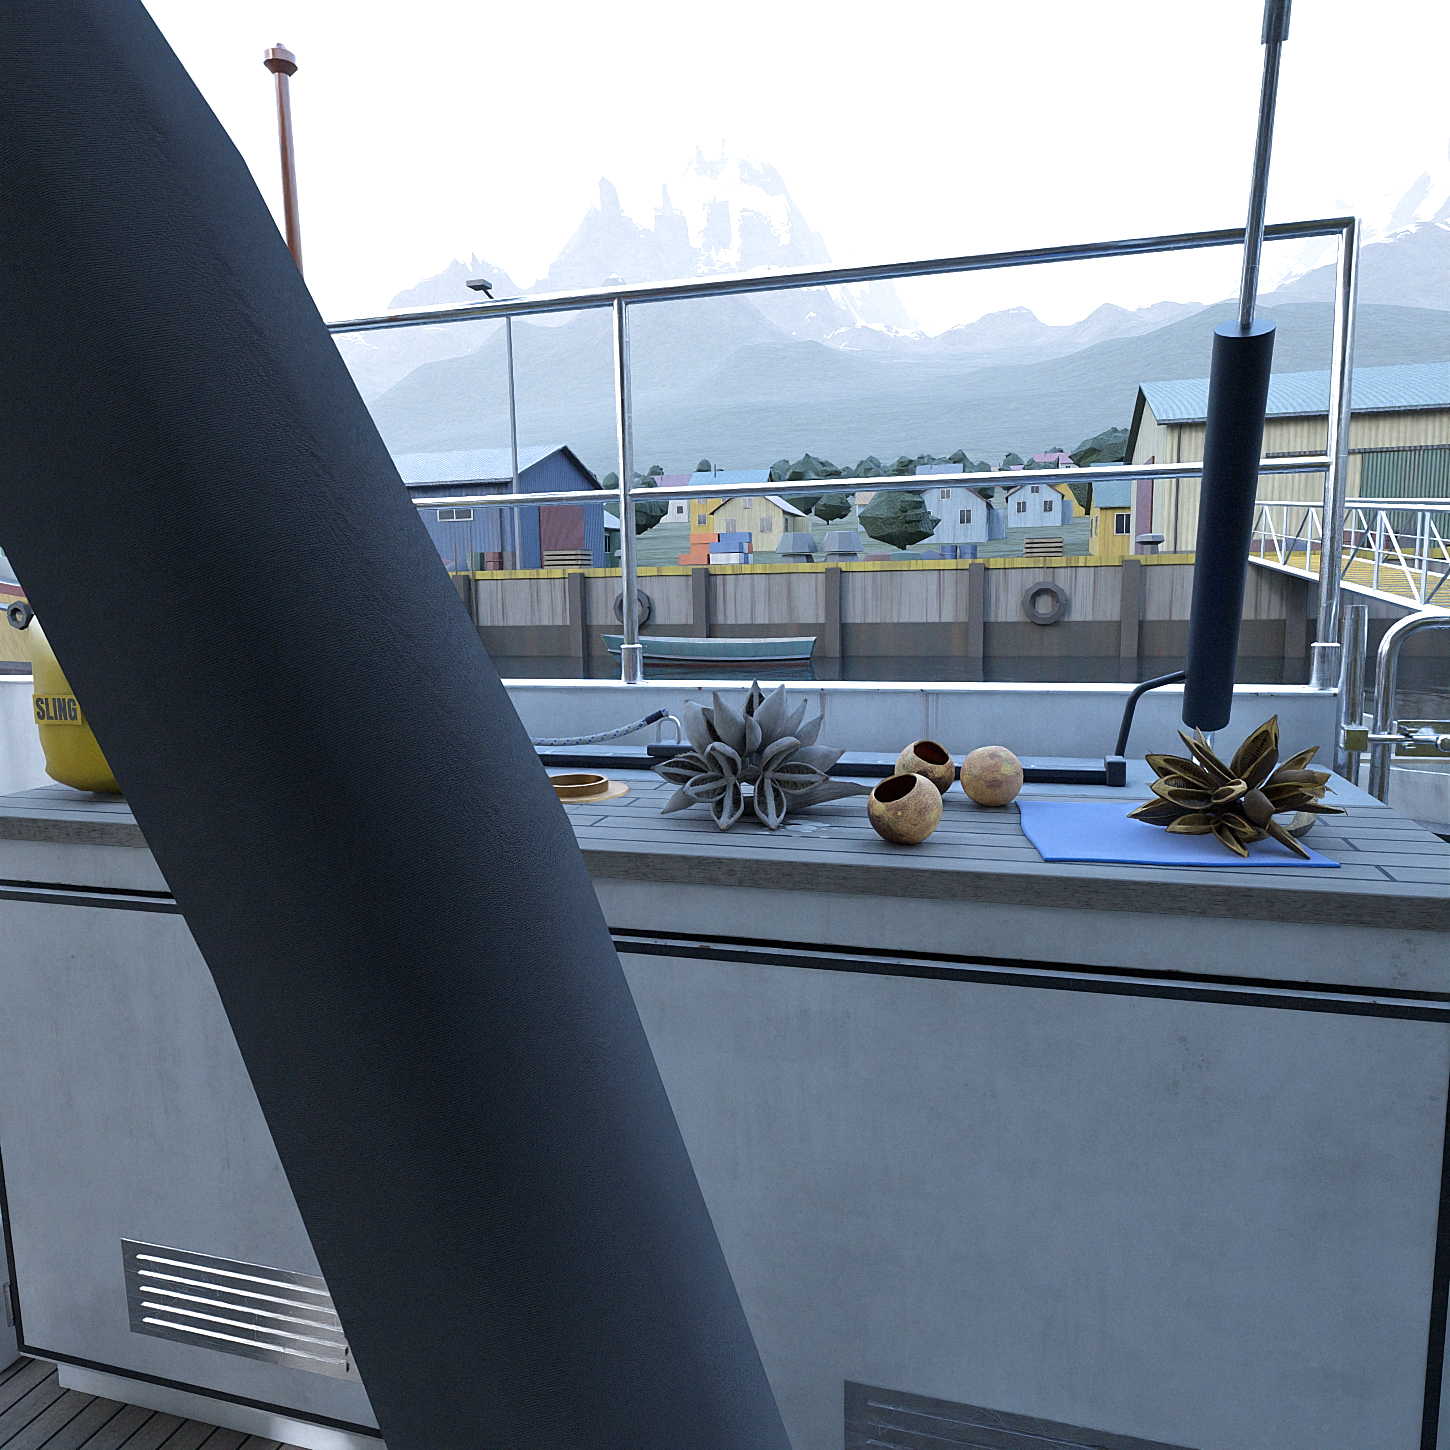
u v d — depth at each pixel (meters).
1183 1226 0.943
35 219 0.071
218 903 0.073
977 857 0.996
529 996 0.075
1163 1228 0.949
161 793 0.073
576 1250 0.073
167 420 0.071
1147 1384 0.973
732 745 1.150
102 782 1.339
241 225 0.080
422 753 0.074
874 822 1.041
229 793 0.070
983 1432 1.020
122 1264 1.321
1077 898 0.928
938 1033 0.983
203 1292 1.283
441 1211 0.071
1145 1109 0.939
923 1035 0.987
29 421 0.070
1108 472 1.555
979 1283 1.005
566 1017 0.076
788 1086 1.033
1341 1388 0.924
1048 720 1.589
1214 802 1.002
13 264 0.071
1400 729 1.404
